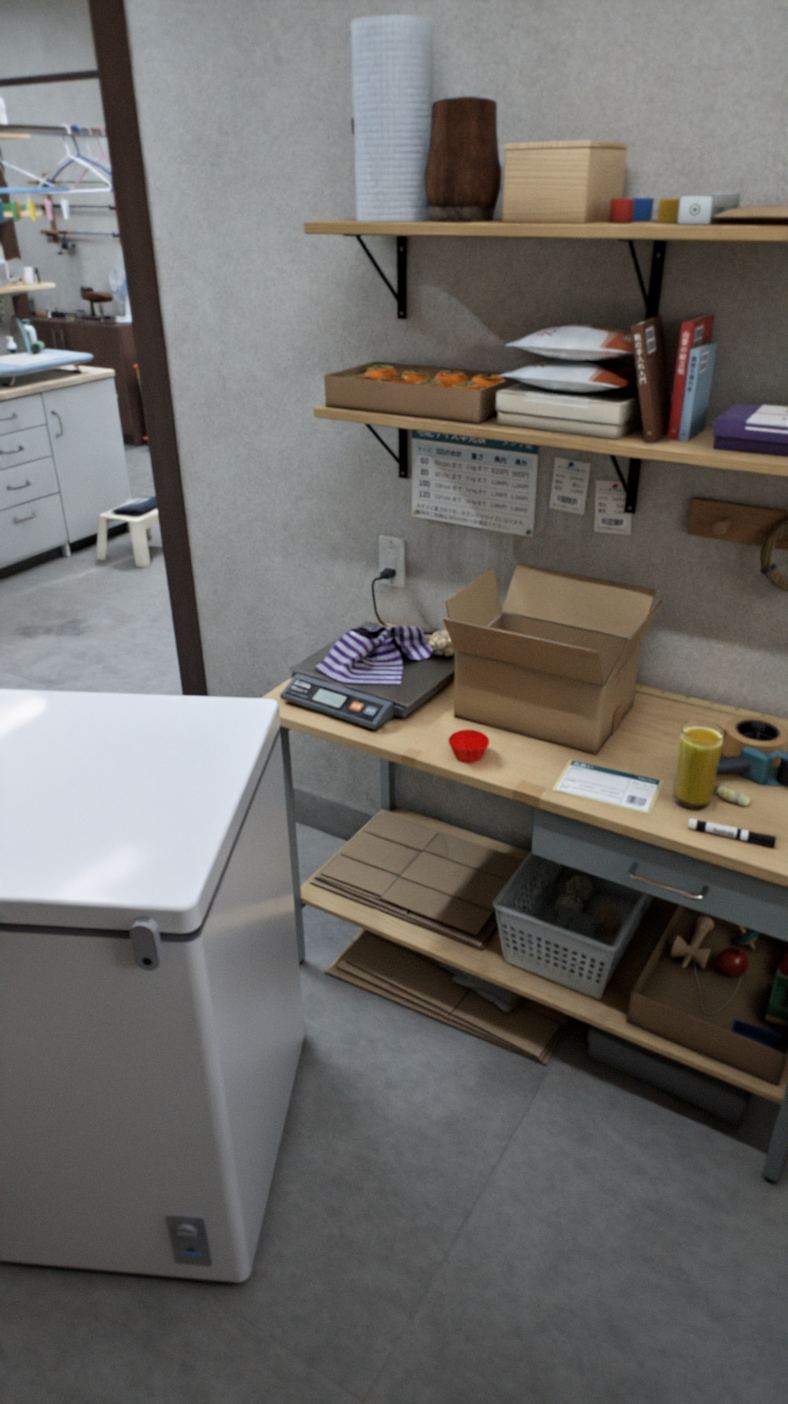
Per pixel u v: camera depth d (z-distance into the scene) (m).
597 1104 1.931
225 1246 1.563
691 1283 1.616
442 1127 1.888
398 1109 1.926
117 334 6.463
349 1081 1.988
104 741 1.568
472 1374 1.497
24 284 4.664
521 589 1.972
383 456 2.107
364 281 1.952
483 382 1.799
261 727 1.603
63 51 6.229
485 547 2.068
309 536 2.316
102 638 3.950
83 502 4.801
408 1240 1.687
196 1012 1.299
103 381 4.723
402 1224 1.714
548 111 1.635
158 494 2.521
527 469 1.934
